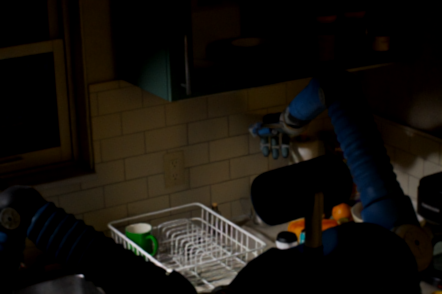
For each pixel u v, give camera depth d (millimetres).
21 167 3110
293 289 2018
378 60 3190
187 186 3318
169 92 2832
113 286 2046
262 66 2954
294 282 2028
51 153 3149
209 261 2818
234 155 3379
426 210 2847
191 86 2853
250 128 3246
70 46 3082
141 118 3169
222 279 2993
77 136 3172
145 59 2928
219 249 2958
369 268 2068
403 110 3371
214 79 2885
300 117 2904
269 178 2113
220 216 3131
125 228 3242
